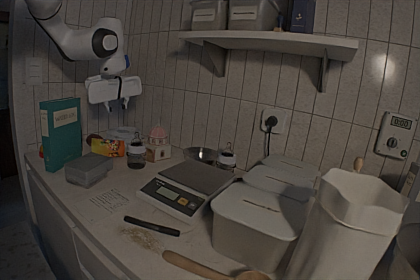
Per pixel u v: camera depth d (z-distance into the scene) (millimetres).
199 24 661
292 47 563
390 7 461
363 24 520
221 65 801
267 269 356
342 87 597
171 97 998
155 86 1046
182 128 991
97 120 1089
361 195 298
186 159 808
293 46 547
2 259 372
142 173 719
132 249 388
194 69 901
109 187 600
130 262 356
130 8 1054
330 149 650
